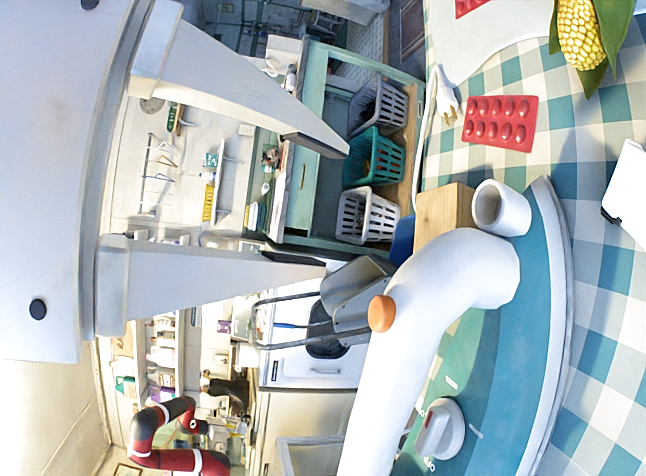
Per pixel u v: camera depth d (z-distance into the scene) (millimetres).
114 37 53
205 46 77
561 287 110
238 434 1423
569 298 110
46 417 1234
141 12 62
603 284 87
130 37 64
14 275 54
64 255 62
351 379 1561
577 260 109
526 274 114
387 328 116
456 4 191
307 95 1374
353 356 1496
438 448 138
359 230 2055
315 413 1550
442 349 247
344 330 1011
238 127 1919
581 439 81
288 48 1315
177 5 63
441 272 108
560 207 118
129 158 1821
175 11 64
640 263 59
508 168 173
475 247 109
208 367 2195
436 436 137
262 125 113
